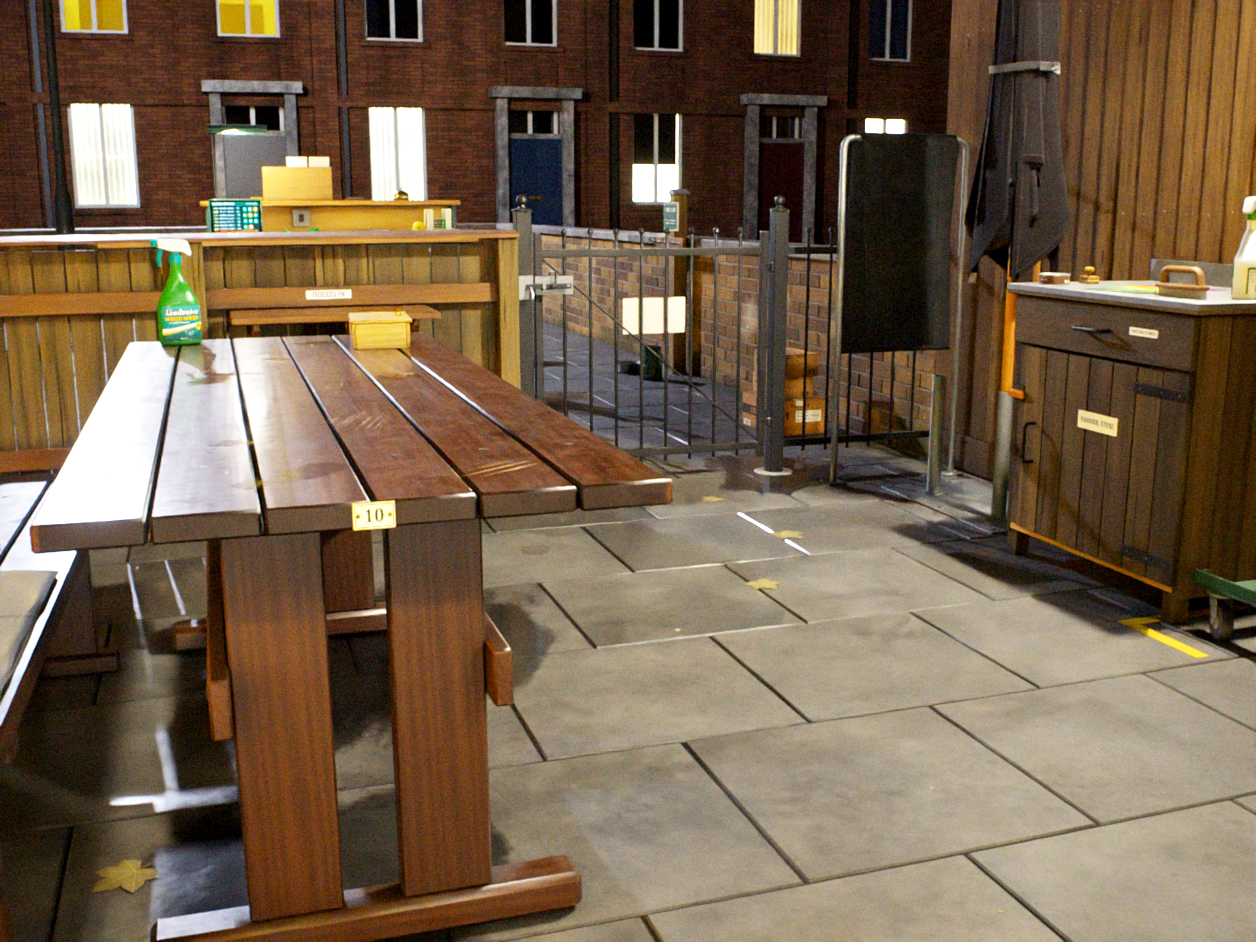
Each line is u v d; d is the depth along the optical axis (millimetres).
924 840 2222
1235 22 3704
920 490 4891
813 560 3970
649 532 4304
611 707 2815
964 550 4081
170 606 3508
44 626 1996
